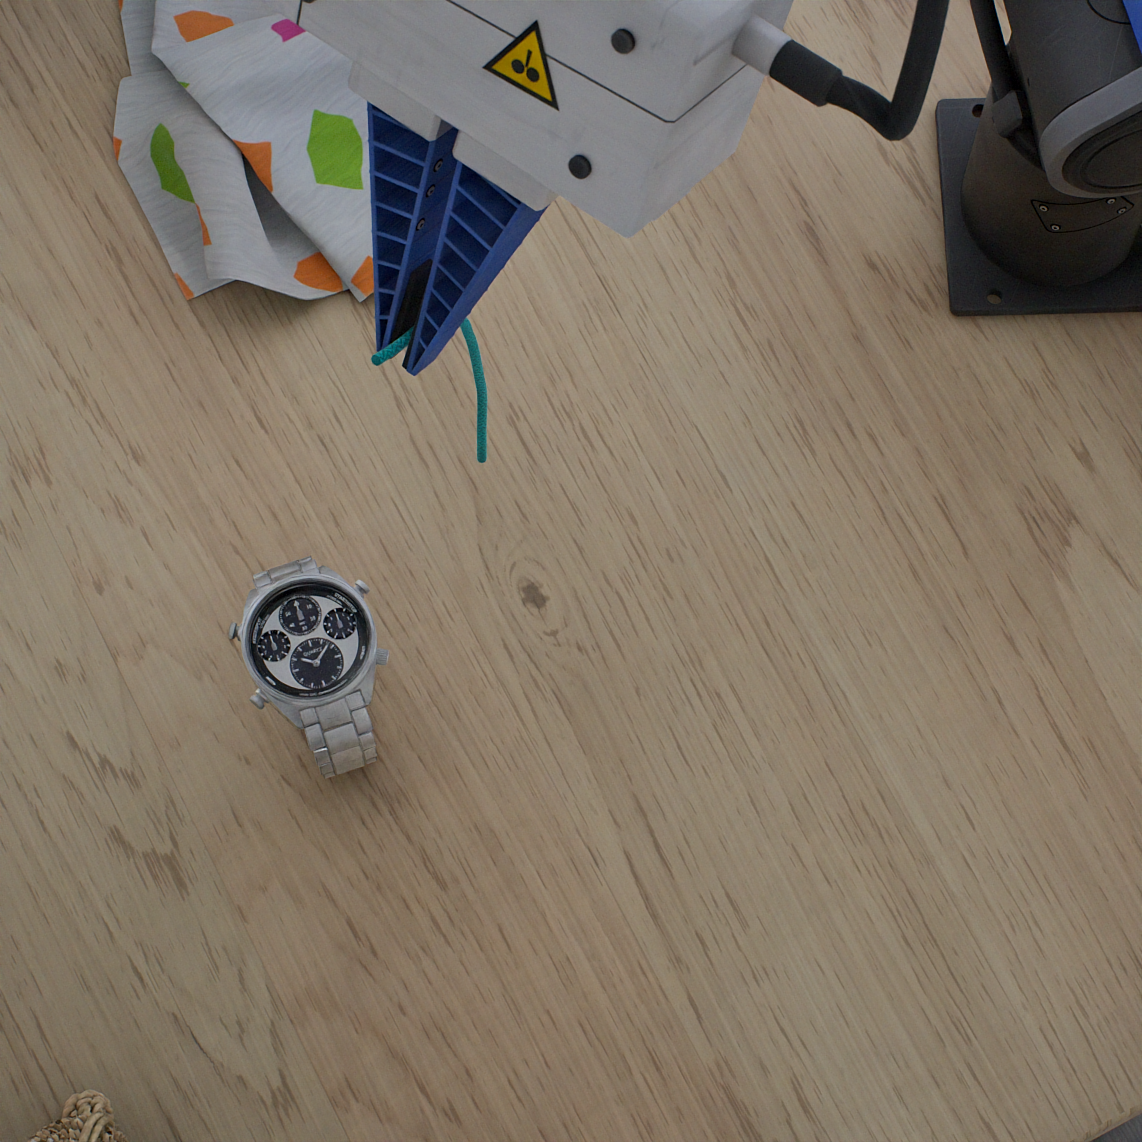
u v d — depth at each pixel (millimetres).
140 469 999
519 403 1008
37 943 947
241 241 996
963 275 1019
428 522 994
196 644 980
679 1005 943
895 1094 934
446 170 795
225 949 947
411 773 966
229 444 1002
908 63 699
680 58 701
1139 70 872
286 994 943
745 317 1019
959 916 953
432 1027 940
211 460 1000
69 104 1043
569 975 946
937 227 1030
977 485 1000
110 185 1033
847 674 978
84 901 952
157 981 944
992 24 938
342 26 753
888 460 1003
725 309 1020
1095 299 1016
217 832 960
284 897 953
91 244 1025
